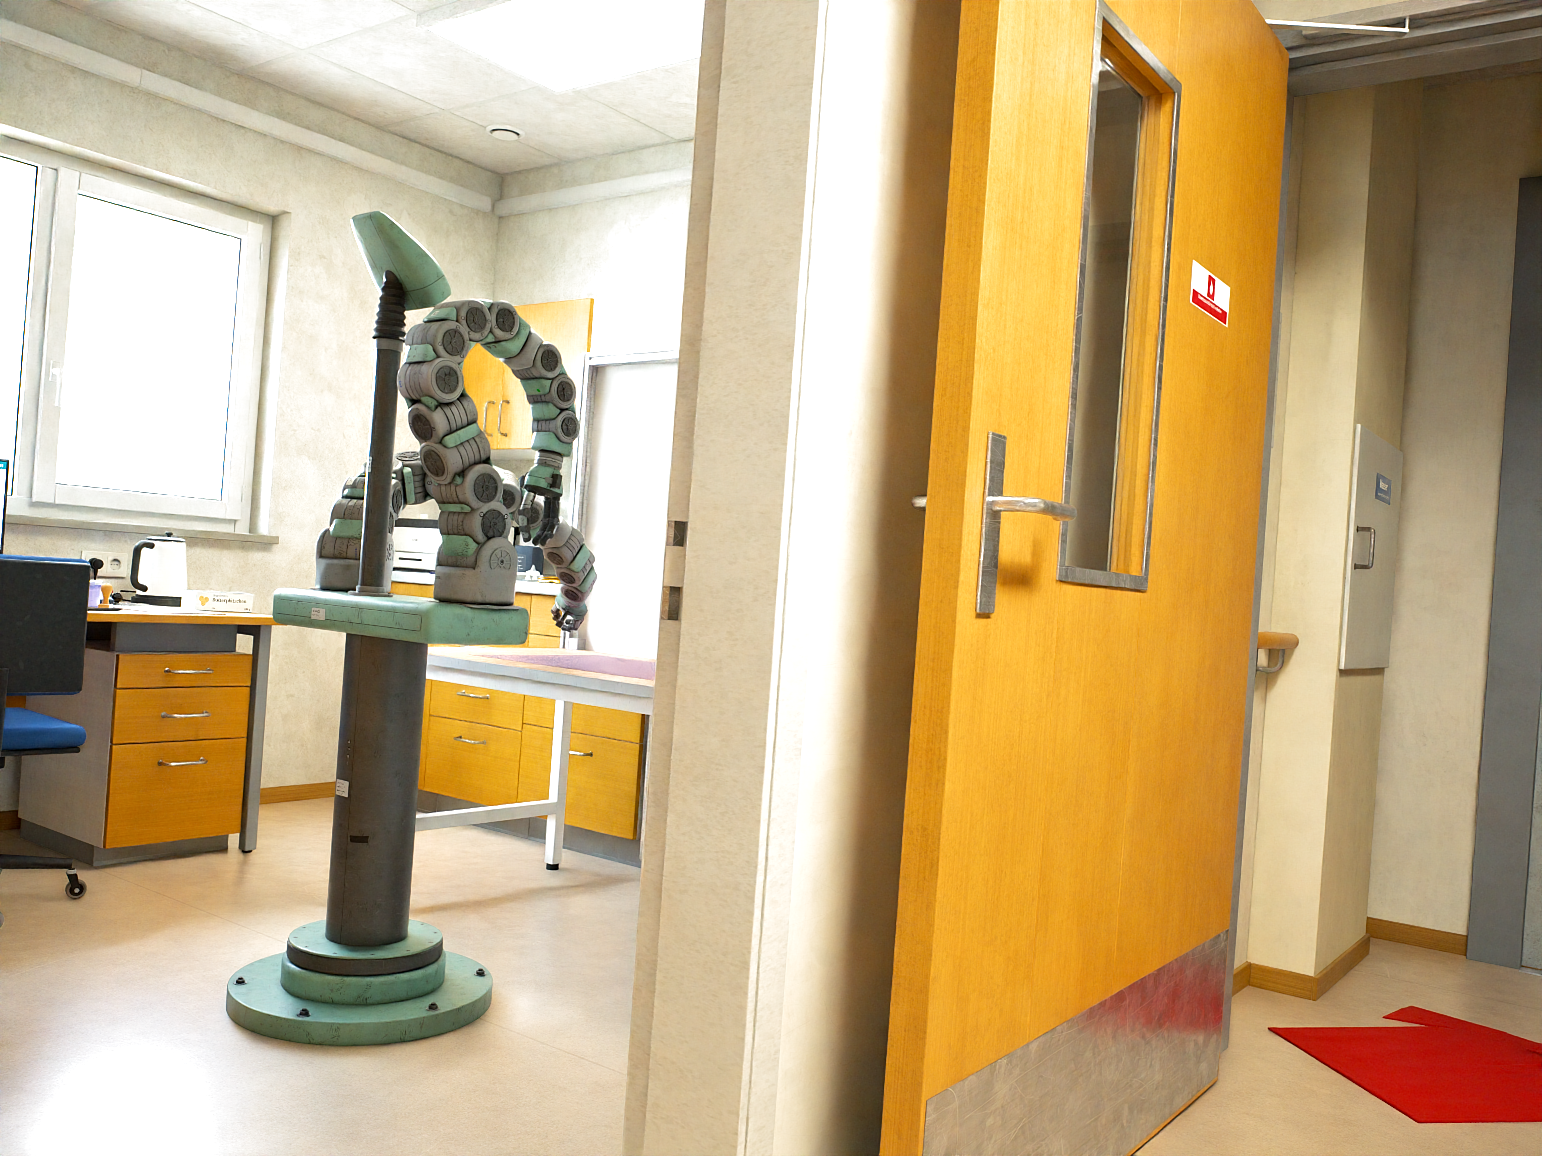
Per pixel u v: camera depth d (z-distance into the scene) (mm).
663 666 1694
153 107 4287
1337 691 3247
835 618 1678
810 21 1581
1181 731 2282
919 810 1602
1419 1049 2870
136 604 3930
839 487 1668
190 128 4394
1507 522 3714
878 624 1765
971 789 1639
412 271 2641
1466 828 3785
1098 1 1814
